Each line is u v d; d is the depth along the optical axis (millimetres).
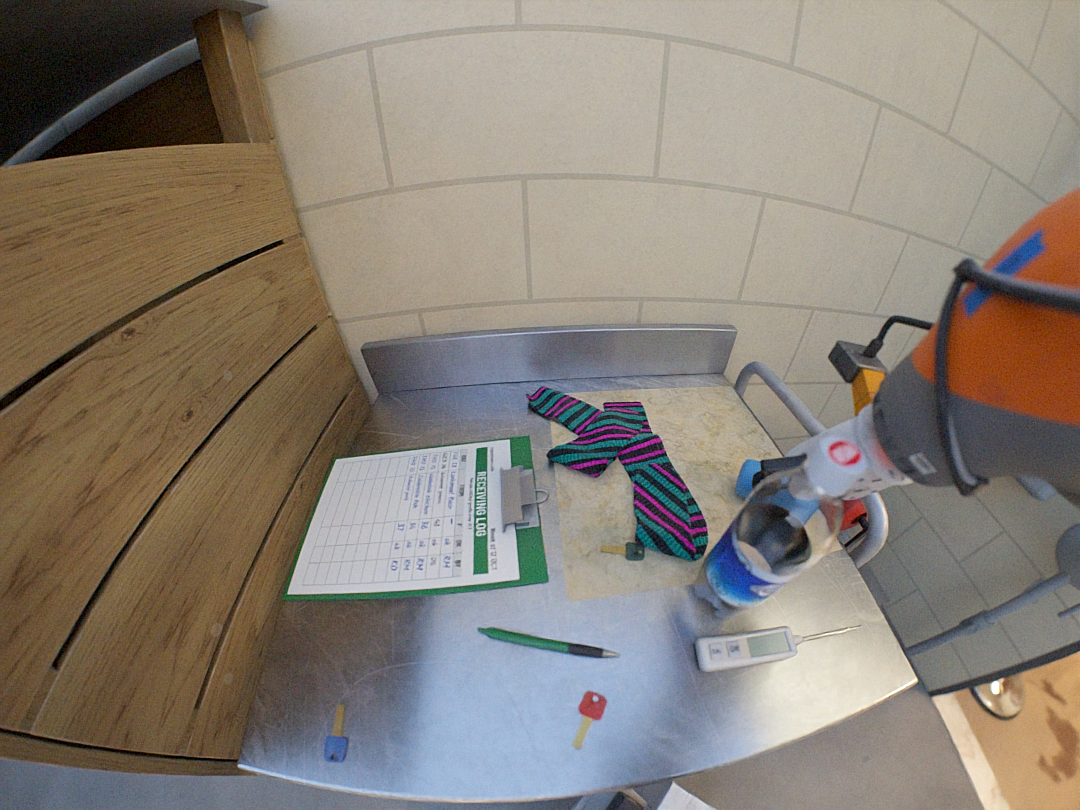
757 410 795
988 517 644
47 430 105
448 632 287
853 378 251
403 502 396
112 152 117
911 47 255
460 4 248
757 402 775
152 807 408
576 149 395
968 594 679
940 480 159
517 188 426
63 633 95
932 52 252
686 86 338
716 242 504
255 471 321
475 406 550
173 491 210
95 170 109
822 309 604
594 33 289
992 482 637
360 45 259
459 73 308
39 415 99
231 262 387
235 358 293
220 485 267
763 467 295
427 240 460
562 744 219
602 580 332
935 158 372
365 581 315
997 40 204
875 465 209
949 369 129
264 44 223
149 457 188
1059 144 288
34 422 96
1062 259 62
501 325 579
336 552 337
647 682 256
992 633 580
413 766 197
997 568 600
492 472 436
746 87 335
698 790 670
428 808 626
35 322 92
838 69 301
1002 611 503
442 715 231
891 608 970
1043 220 72
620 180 430
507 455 460
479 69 308
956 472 136
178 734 152
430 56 287
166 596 184
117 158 122
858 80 308
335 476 423
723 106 356
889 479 205
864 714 747
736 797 642
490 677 259
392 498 400
